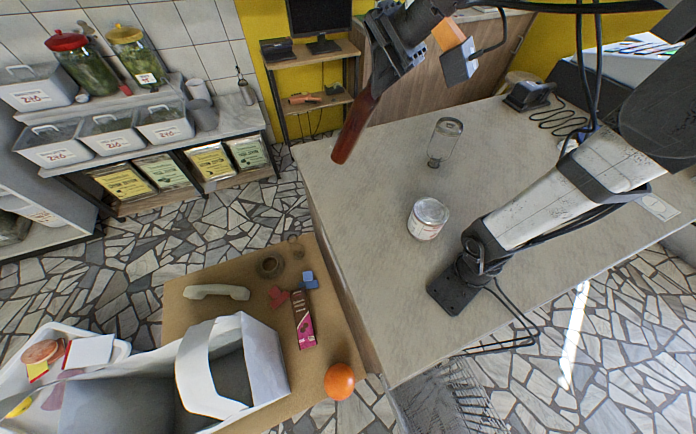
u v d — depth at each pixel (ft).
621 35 4.949
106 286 4.379
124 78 4.450
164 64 4.524
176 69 4.650
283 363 2.014
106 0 3.665
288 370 1.986
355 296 1.458
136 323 4.017
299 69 5.549
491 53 6.361
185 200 5.583
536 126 2.533
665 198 1.960
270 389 1.457
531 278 1.541
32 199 3.761
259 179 5.776
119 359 3.080
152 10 3.931
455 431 3.273
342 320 2.220
